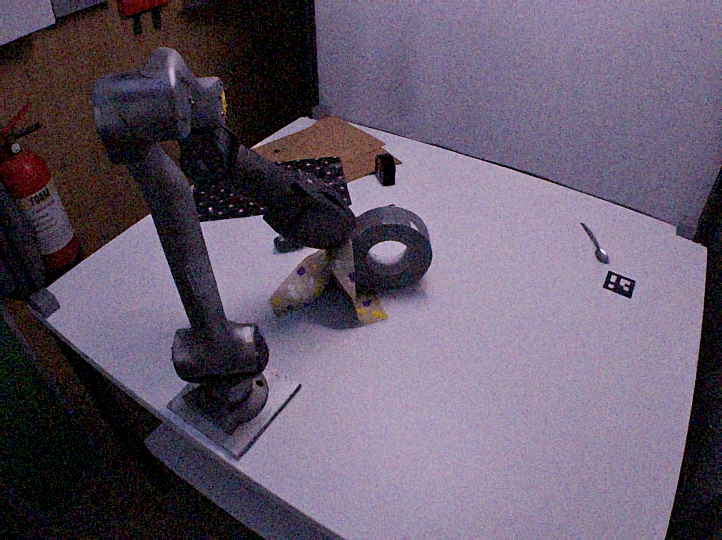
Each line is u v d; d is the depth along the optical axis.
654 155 0.992
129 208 1.749
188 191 0.474
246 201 1.109
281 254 0.974
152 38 1.551
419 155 1.258
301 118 1.427
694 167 0.948
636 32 0.866
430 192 1.132
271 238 1.012
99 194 1.613
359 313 0.852
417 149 1.282
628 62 0.911
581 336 0.810
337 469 0.646
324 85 1.382
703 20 0.776
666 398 0.709
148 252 0.984
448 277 0.922
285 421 0.701
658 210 1.052
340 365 0.776
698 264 0.944
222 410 0.673
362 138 1.317
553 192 1.135
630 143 1.007
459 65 1.132
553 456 0.650
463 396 0.730
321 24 1.264
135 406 1.659
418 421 0.700
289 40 2.147
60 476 1.291
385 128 1.358
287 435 0.684
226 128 0.679
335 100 1.394
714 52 0.796
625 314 0.845
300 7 1.222
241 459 0.656
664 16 0.816
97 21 1.350
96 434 1.568
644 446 0.651
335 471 0.644
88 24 1.328
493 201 1.105
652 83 0.907
